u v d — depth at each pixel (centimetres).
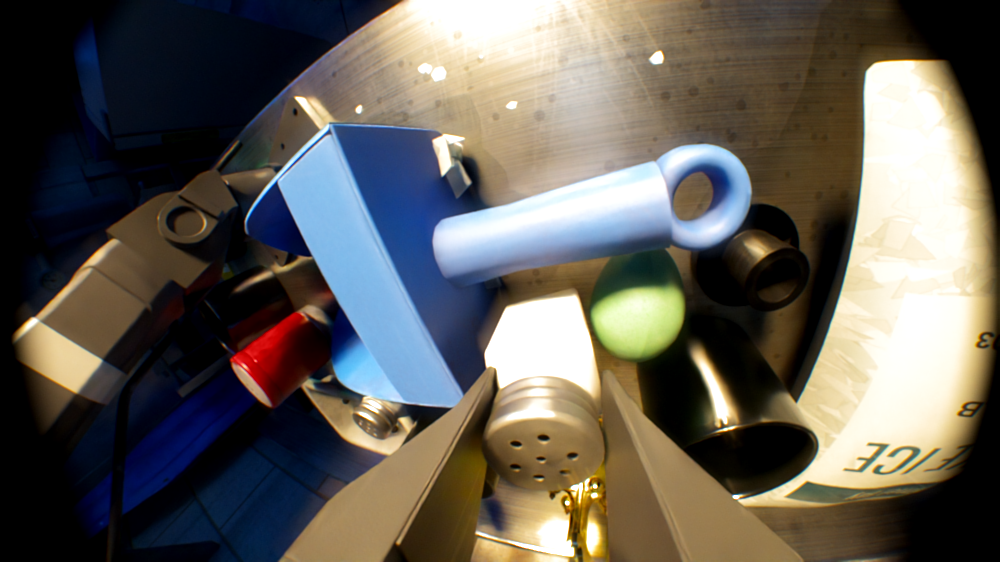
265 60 69.3
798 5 7.3
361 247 10.1
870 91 5.6
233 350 28.0
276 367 22.9
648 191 8.7
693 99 11.6
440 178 14.5
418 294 11.3
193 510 38.6
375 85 15.9
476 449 7.6
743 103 10.7
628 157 14.2
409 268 11.1
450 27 13.0
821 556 15.3
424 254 12.2
